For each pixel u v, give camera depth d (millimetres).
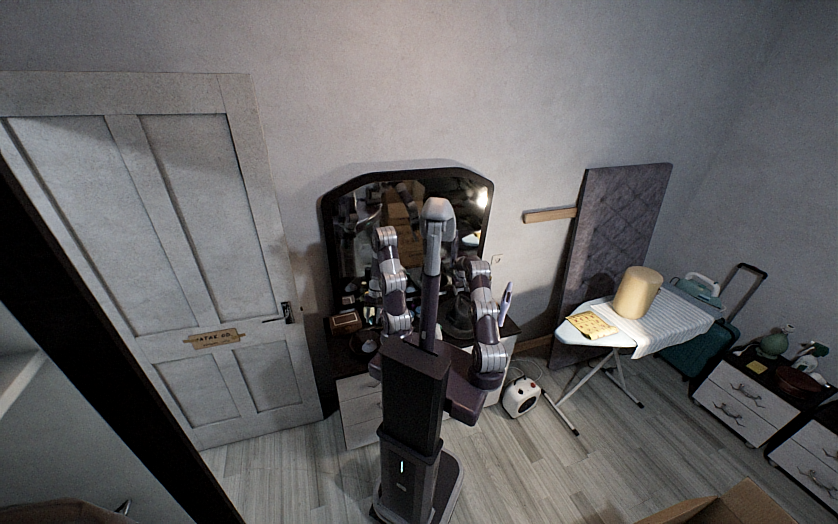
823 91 1815
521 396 2132
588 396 2429
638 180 2071
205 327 1538
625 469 1989
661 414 2317
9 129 976
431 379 913
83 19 989
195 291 1425
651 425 2243
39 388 490
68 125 1013
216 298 1488
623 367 2676
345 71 1296
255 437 2088
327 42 1226
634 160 2088
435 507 1578
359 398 1720
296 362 1835
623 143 1980
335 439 2095
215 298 1487
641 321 1846
